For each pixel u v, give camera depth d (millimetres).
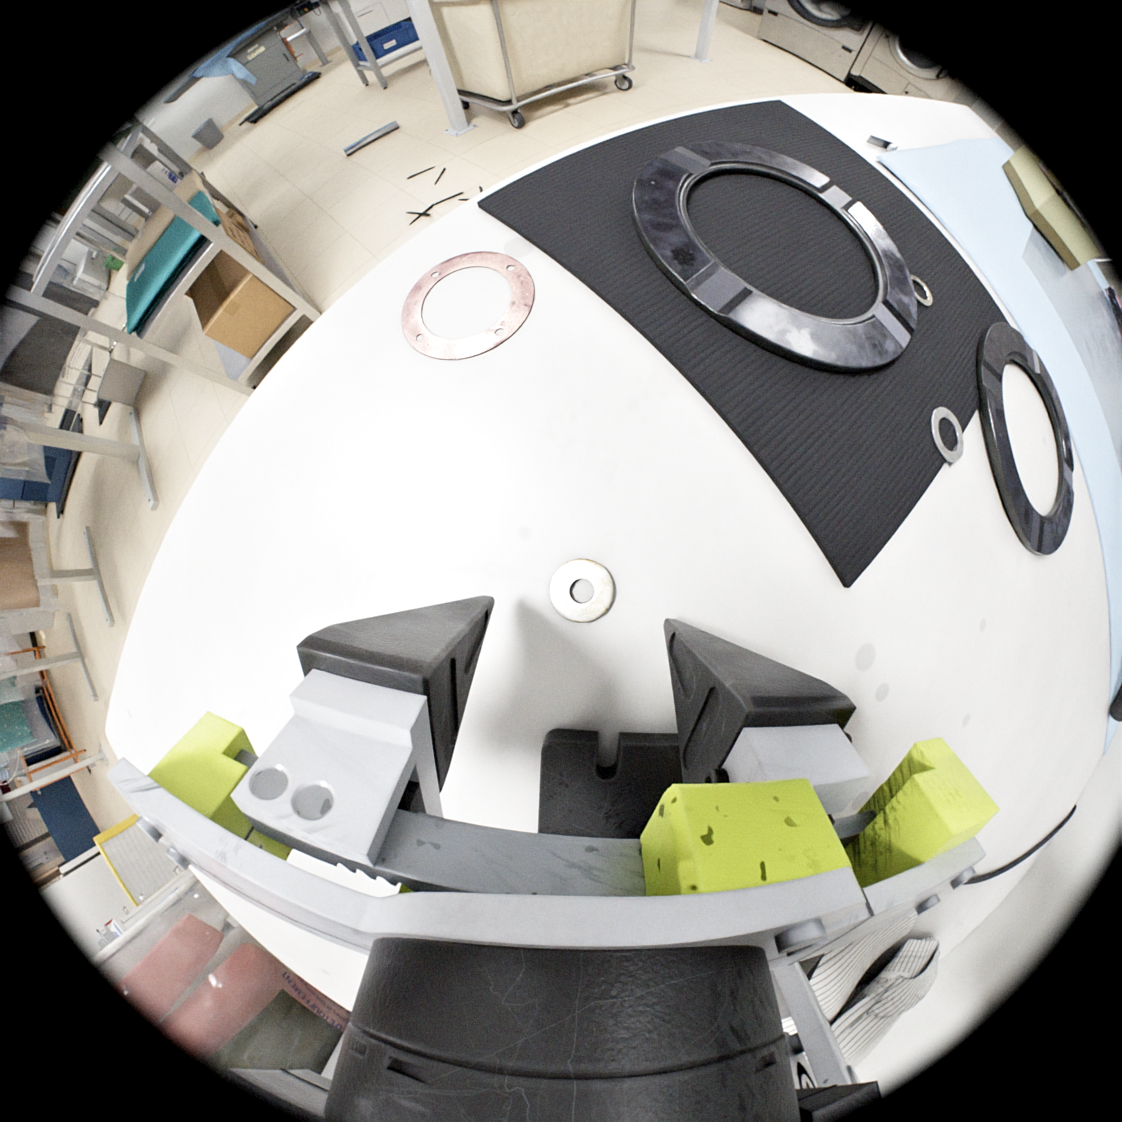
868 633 124
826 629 125
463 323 129
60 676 1350
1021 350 99
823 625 125
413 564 133
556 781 123
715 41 842
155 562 144
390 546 134
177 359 678
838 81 788
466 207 127
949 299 109
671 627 108
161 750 152
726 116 111
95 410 1191
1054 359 100
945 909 122
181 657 145
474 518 131
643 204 113
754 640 127
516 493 130
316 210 1044
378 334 131
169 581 144
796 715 57
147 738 153
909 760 50
